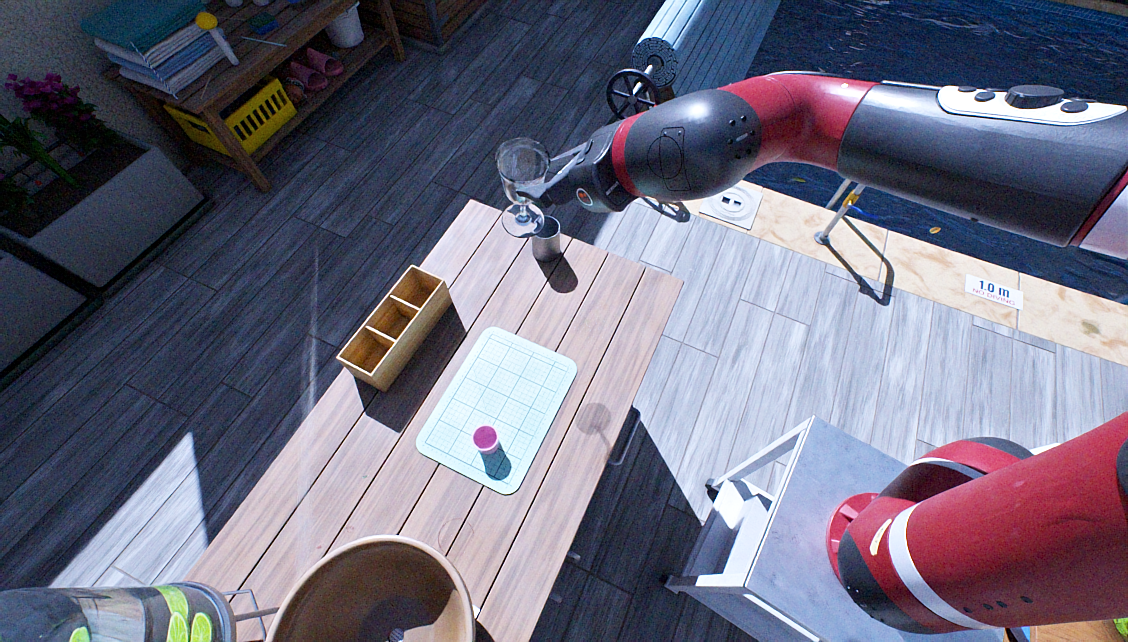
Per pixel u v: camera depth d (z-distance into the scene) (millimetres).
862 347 1870
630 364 991
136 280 1948
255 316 1881
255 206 2139
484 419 928
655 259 2044
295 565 808
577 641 1402
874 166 424
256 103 2027
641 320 1039
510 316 1038
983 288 2007
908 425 1726
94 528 1522
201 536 1515
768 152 454
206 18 1719
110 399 1718
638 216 2153
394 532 834
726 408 1743
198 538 1512
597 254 1119
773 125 439
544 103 2497
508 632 769
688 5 2209
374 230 2089
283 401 1723
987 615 383
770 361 1834
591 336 1019
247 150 2071
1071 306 1976
